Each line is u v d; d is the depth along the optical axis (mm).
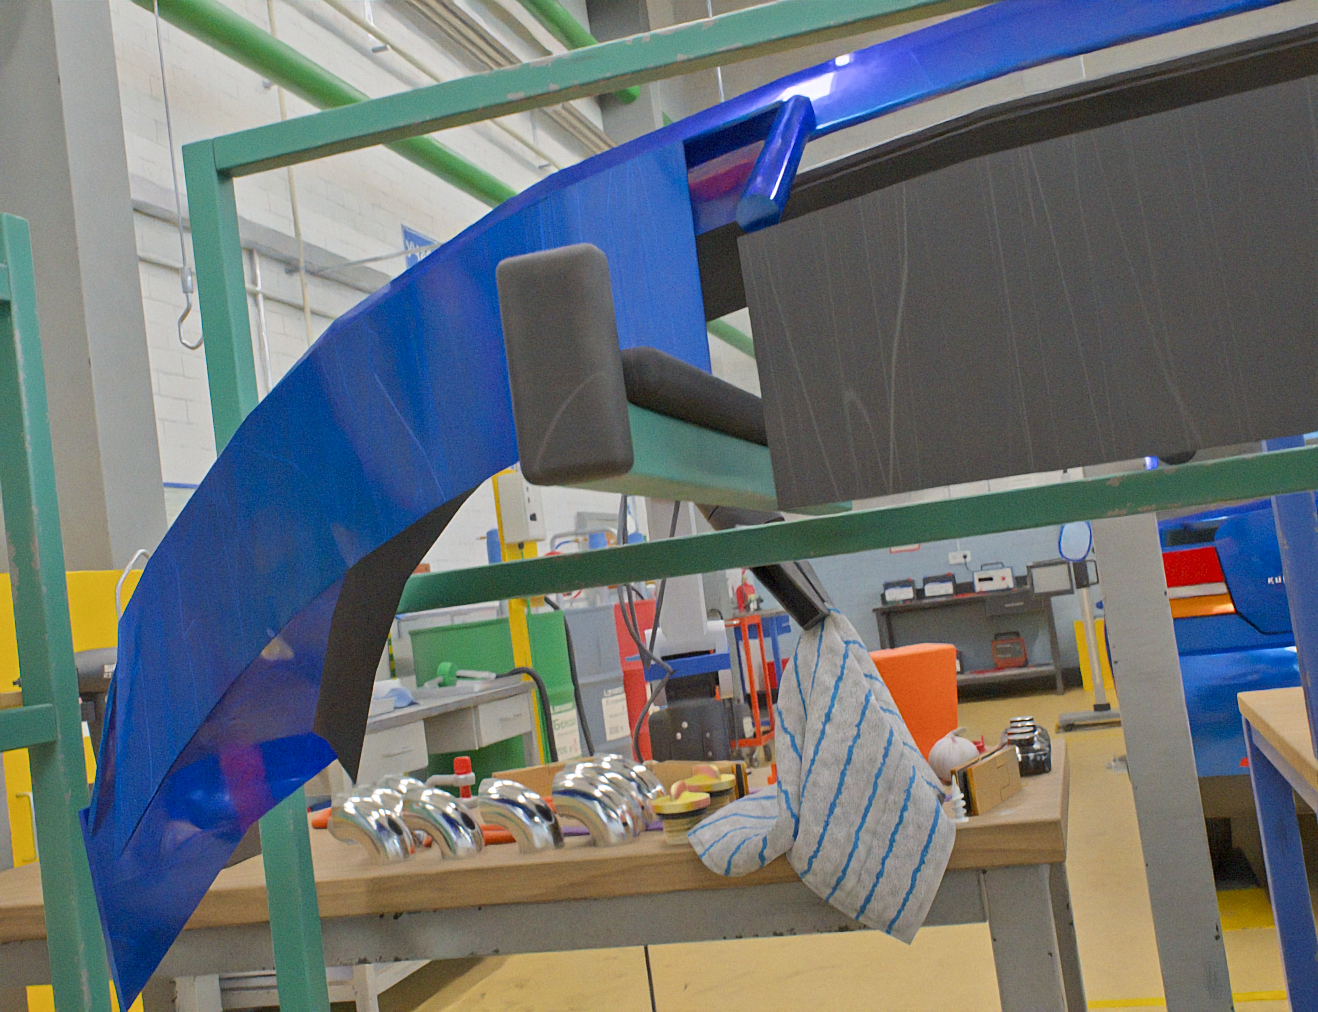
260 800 1038
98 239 3638
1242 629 3727
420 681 5354
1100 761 7145
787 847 1194
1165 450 520
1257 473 991
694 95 12112
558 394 519
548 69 1142
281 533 816
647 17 9710
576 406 517
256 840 1554
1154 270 519
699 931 1265
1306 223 506
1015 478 11303
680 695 1652
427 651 5299
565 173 770
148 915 900
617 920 1285
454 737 4567
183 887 938
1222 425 515
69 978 1089
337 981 3706
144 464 3680
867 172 980
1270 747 1537
